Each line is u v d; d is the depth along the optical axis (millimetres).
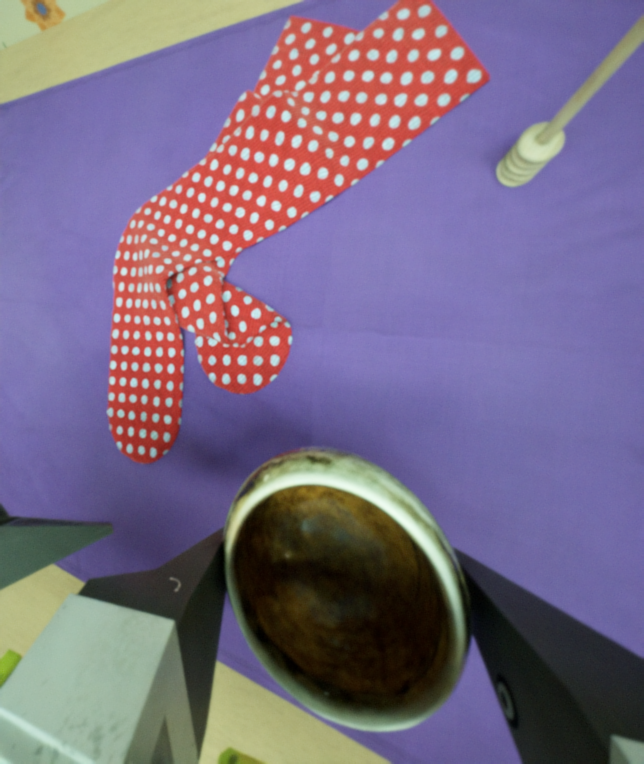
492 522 200
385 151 238
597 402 184
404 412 224
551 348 194
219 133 304
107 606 87
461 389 212
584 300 190
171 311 285
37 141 420
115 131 362
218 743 262
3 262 432
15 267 420
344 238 250
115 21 376
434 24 231
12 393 404
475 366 209
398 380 227
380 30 244
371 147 242
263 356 266
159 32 346
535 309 199
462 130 222
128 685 67
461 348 213
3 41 460
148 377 314
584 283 191
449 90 224
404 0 241
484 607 79
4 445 403
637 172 185
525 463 196
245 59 298
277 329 263
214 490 280
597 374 185
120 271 339
